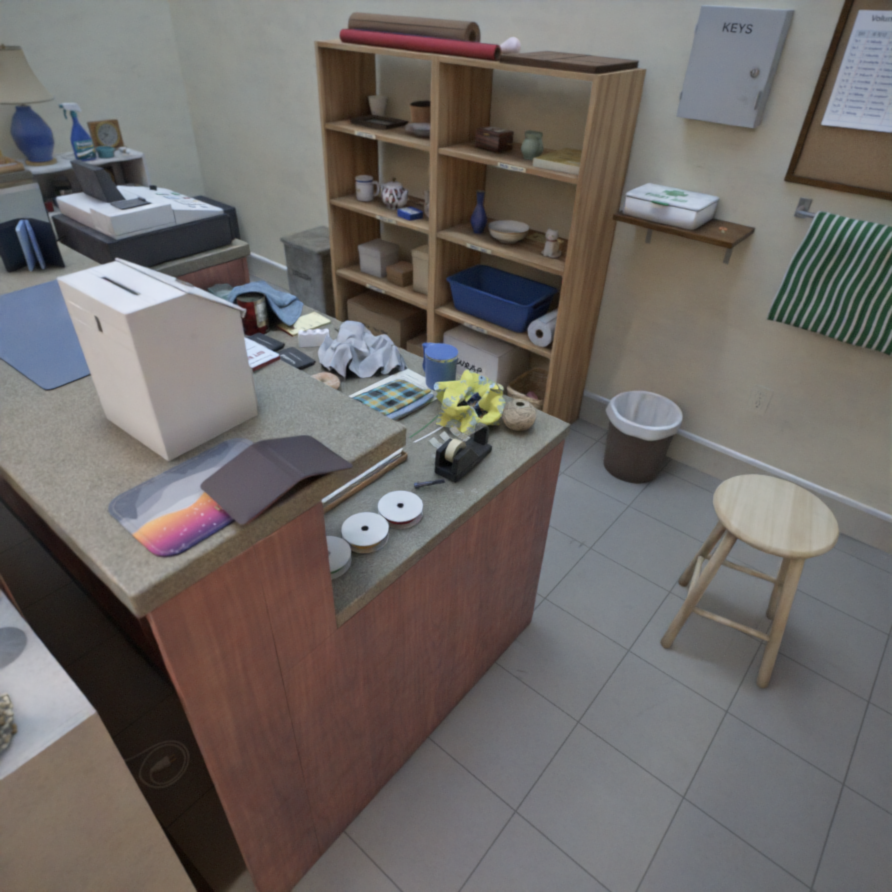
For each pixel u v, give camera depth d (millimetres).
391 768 1559
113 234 1797
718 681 1842
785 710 1775
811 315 2028
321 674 1102
